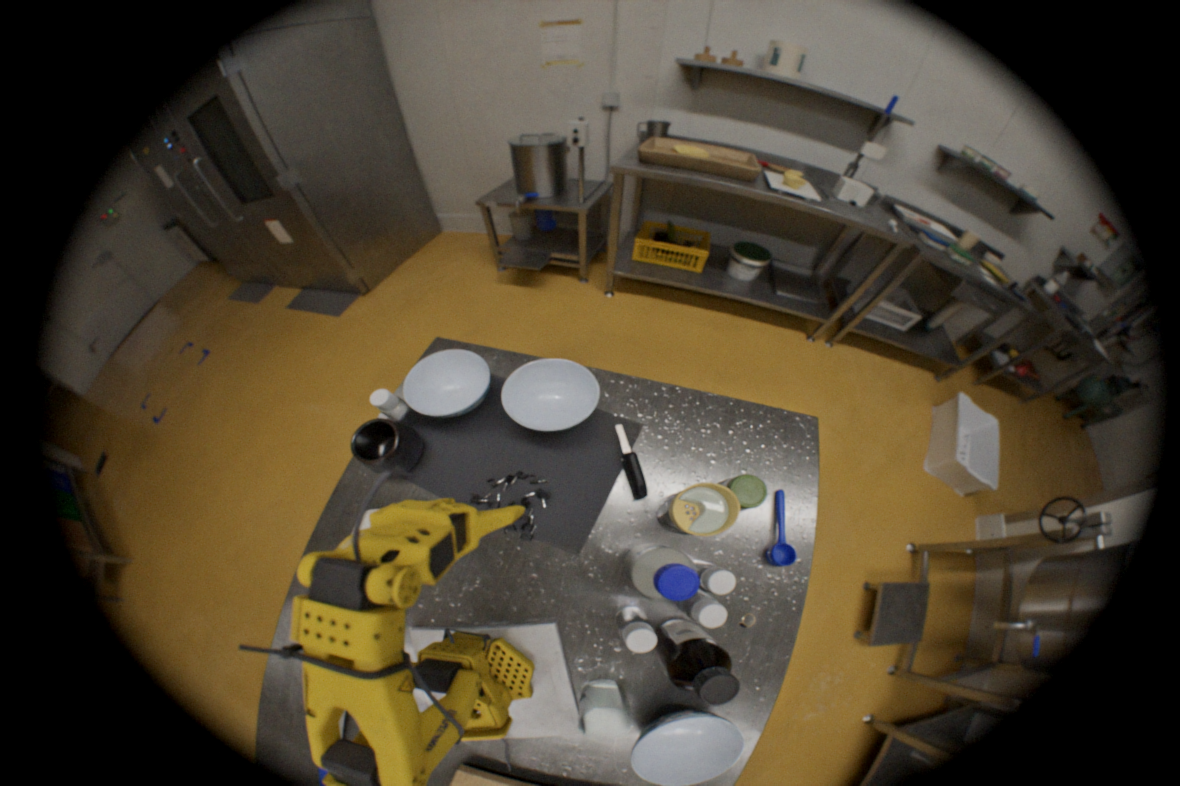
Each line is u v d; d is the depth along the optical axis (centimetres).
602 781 16.5
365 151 124.2
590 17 71.0
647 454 41.2
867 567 101.3
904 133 83.5
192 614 63.7
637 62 93.1
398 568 12.7
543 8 66.6
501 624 28.8
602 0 61.0
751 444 42.3
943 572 95.1
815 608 93.5
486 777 14.8
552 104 122.8
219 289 198.8
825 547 107.7
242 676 54.0
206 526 92.4
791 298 158.8
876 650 79.1
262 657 63.9
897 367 164.3
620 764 18.3
